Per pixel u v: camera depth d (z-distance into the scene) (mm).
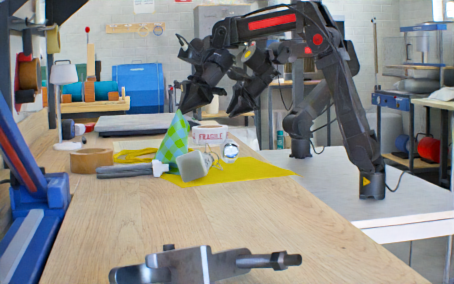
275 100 6399
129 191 1232
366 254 793
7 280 732
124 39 6090
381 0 6431
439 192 1359
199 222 988
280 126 6388
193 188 1247
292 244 855
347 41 1901
